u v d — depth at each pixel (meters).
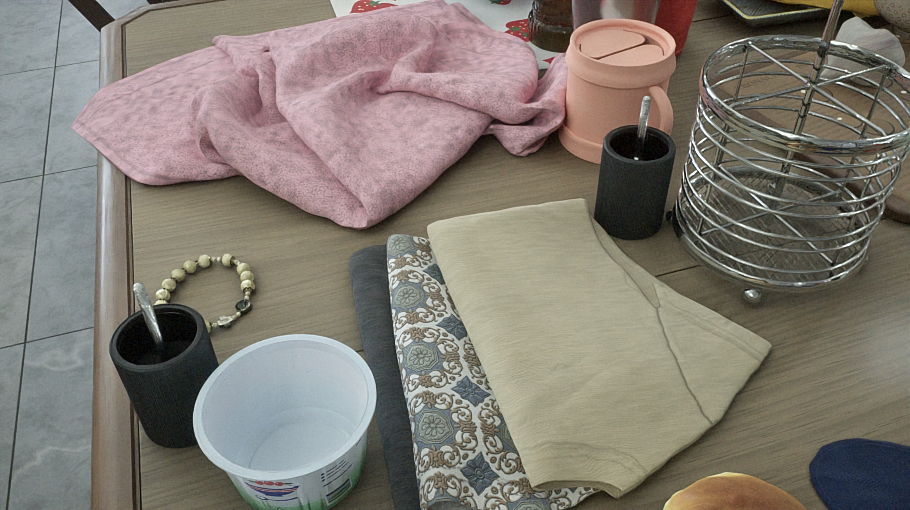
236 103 0.688
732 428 0.468
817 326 0.529
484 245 0.543
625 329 0.497
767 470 0.447
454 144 0.659
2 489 1.317
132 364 0.422
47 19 2.680
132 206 0.641
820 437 0.463
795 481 0.441
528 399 0.447
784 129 0.598
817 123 0.694
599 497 0.436
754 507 0.382
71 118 2.198
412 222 0.619
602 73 0.623
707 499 0.387
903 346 0.514
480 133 0.680
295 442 0.464
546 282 0.523
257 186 0.659
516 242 0.553
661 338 0.497
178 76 0.790
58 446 1.379
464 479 0.425
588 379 0.461
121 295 0.563
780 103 0.721
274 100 0.725
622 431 0.447
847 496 0.430
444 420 0.441
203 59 0.816
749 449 0.457
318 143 0.639
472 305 0.499
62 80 2.361
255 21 0.895
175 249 0.600
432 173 0.641
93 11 1.337
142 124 0.723
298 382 0.466
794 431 0.466
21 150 2.081
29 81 2.359
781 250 0.511
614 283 0.540
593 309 0.509
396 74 0.713
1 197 1.928
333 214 0.613
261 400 0.462
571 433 0.439
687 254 0.585
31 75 2.387
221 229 0.617
